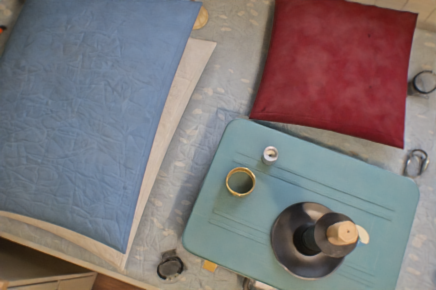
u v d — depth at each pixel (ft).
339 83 3.416
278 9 3.703
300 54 3.488
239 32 3.972
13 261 3.812
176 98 3.460
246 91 3.810
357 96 3.394
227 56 3.908
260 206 3.024
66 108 2.914
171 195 3.570
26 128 2.880
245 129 3.182
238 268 2.912
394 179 3.054
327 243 2.201
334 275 2.886
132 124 2.964
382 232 2.956
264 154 2.986
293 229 2.968
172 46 3.190
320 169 3.086
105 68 2.991
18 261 3.898
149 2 3.321
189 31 3.346
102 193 2.855
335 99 3.410
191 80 3.550
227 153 3.135
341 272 2.886
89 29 3.092
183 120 3.749
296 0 3.657
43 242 3.512
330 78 3.425
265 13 4.020
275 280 2.886
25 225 3.530
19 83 3.010
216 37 3.963
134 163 2.964
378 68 3.435
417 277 3.349
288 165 3.100
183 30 3.277
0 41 4.005
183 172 3.622
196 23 3.950
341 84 3.413
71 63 3.016
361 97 3.394
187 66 3.550
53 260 4.695
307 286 2.871
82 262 4.000
